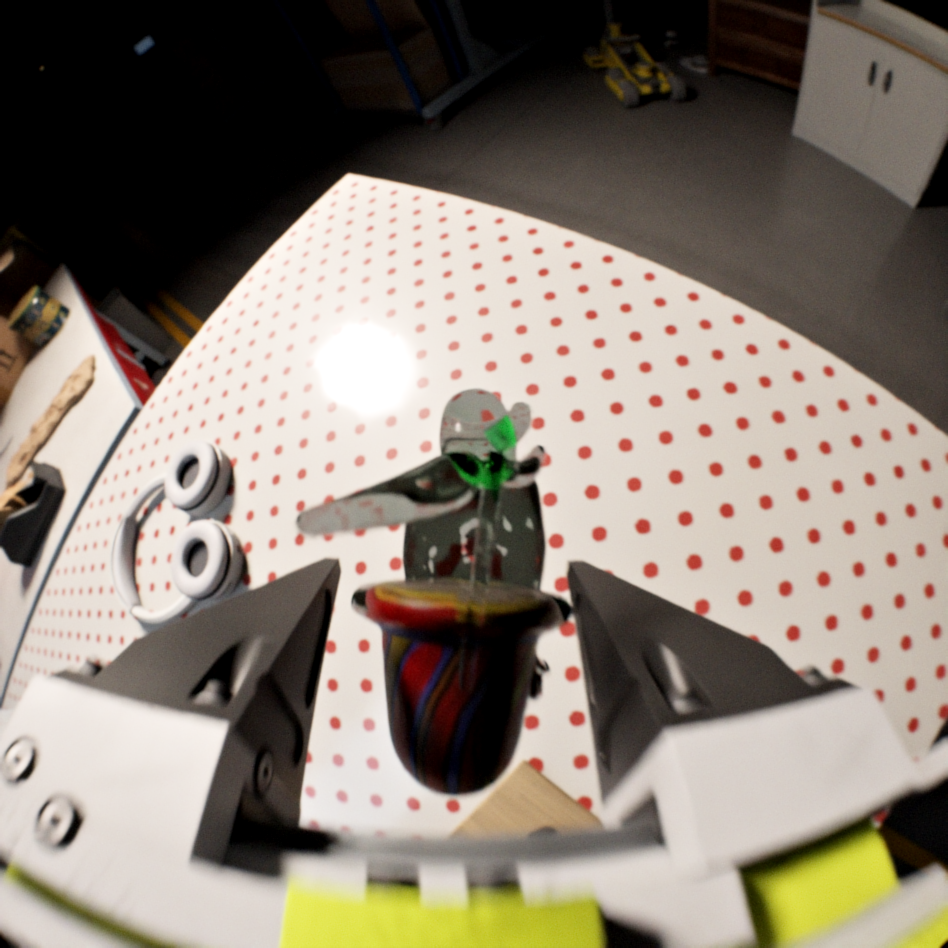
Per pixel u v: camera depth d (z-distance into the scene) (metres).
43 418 0.742
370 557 0.337
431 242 0.431
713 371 0.304
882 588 0.220
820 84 0.974
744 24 1.145
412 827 0.261
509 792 0.246
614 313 0.343
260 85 2.824
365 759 0.287
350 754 0.291
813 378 0.277
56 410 0.735
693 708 0.058
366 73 1.664
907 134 0.820
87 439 0.663
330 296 0.448
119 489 0.470
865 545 0.233
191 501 0.376
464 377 0.363
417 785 0.271
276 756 0.066
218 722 0.053
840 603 0.228
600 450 0.311
